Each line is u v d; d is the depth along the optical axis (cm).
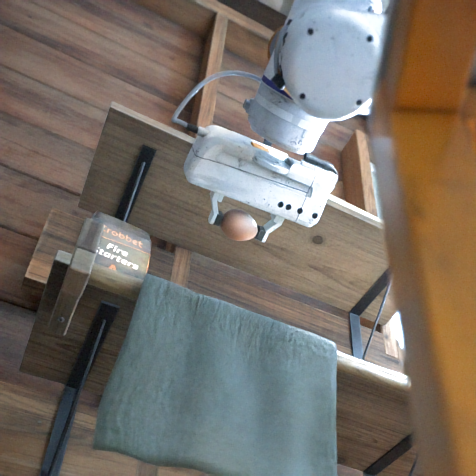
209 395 60.5
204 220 115.9
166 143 104.0
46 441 85.5
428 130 28.2
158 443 56.3
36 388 99.6
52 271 74.6
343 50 59.1
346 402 93.3
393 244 26.5
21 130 133.0
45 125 137.7
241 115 179.7
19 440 83.8
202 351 64.1
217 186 82.5
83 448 87.4
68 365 88.1
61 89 147.9
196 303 68.2
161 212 114.7
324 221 115.4
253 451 59.5
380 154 30.4
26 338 104.0
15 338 103.1
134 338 61.5
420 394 21.1
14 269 110.9
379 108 31.2
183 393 60.5
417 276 22.2
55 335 83.3
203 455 56.0
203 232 118.0
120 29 176.3
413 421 21.9
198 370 62.4
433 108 29.0
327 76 60.2
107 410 55.6
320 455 63.6
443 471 18.2
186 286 115.5
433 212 24.3
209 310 68.0
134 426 55.6
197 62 185.8
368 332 132.9
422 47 26.9
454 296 21.3
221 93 181.9
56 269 74.3
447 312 20.8
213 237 118.8
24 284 101.3
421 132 28.0
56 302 71.9
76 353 86.1
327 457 63.6
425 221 23.9
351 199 174.1
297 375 68.2
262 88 77.7
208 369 62.5
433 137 27.8
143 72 168.8
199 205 113.3
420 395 21.1
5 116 133.2
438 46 26.9
